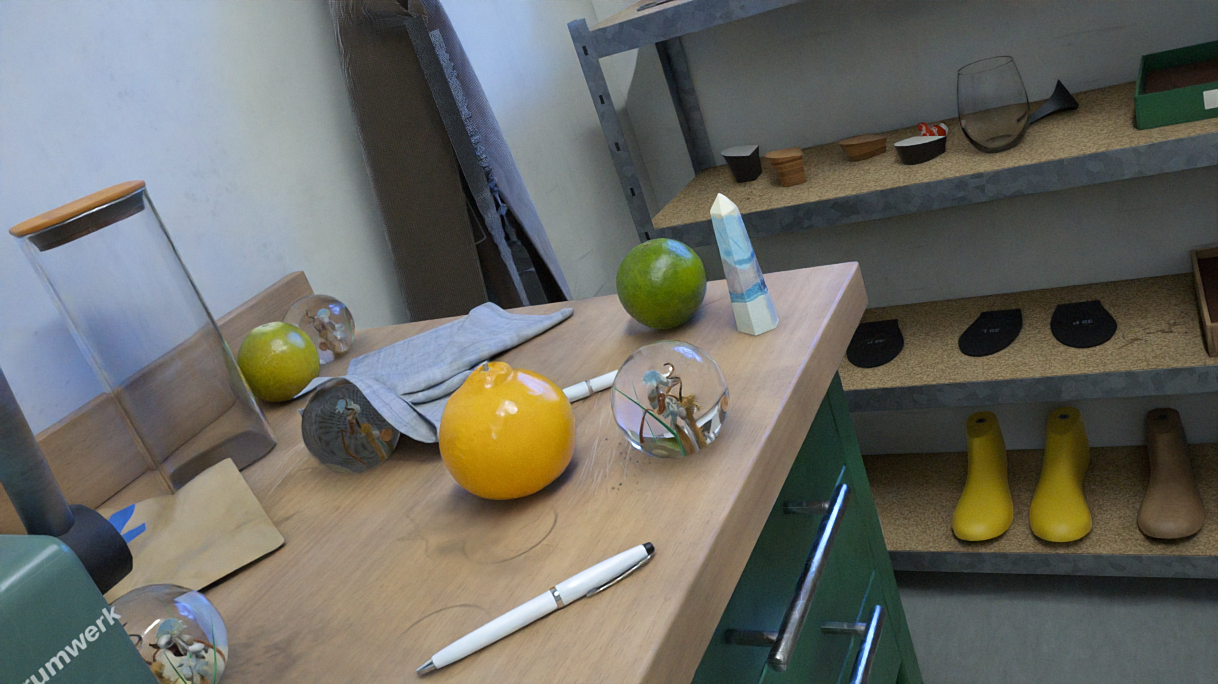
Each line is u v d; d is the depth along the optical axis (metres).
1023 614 1.612
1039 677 1.490
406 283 1.184
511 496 0.614
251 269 1.065
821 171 1.553
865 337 1.697
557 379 0.790
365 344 1.043
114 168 0.940
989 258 1.676
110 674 0.299
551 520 0.599
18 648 0.277
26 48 0.879
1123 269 1.592
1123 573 1.509
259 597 0.631
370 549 0.640
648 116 1.820
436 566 0.594
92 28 0.935
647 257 0.773
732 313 0.795
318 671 0.537
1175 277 1.542
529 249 1.323
